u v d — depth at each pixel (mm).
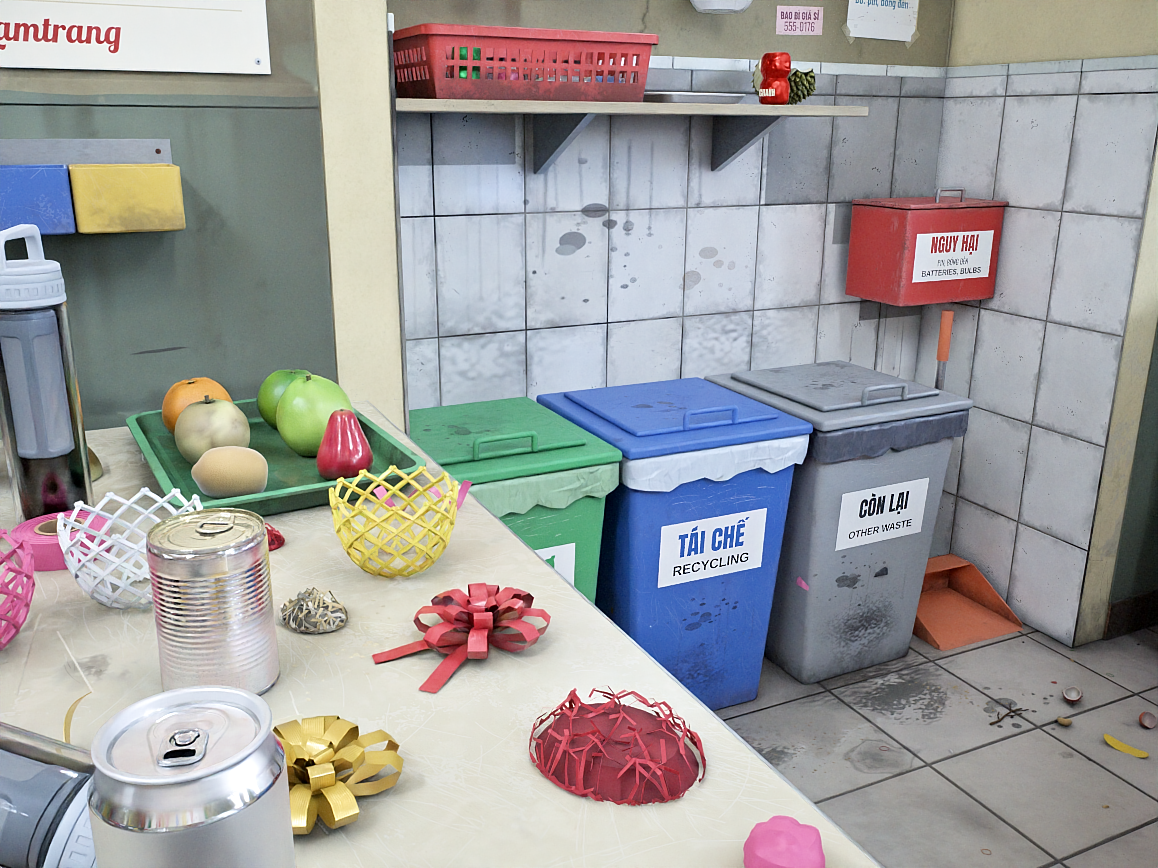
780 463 1990
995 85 2423
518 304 2209
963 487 2667
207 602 636
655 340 2386
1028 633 2497
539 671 706
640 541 1922
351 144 1392
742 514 2007
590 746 581
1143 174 2118
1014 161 2401
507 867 520
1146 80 2087
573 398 2131
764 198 2414
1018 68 2356
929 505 2244
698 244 2368
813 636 2211
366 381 1490
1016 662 2359
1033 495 2469
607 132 2194
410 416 1981
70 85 1230
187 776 332
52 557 854
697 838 542
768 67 2048
